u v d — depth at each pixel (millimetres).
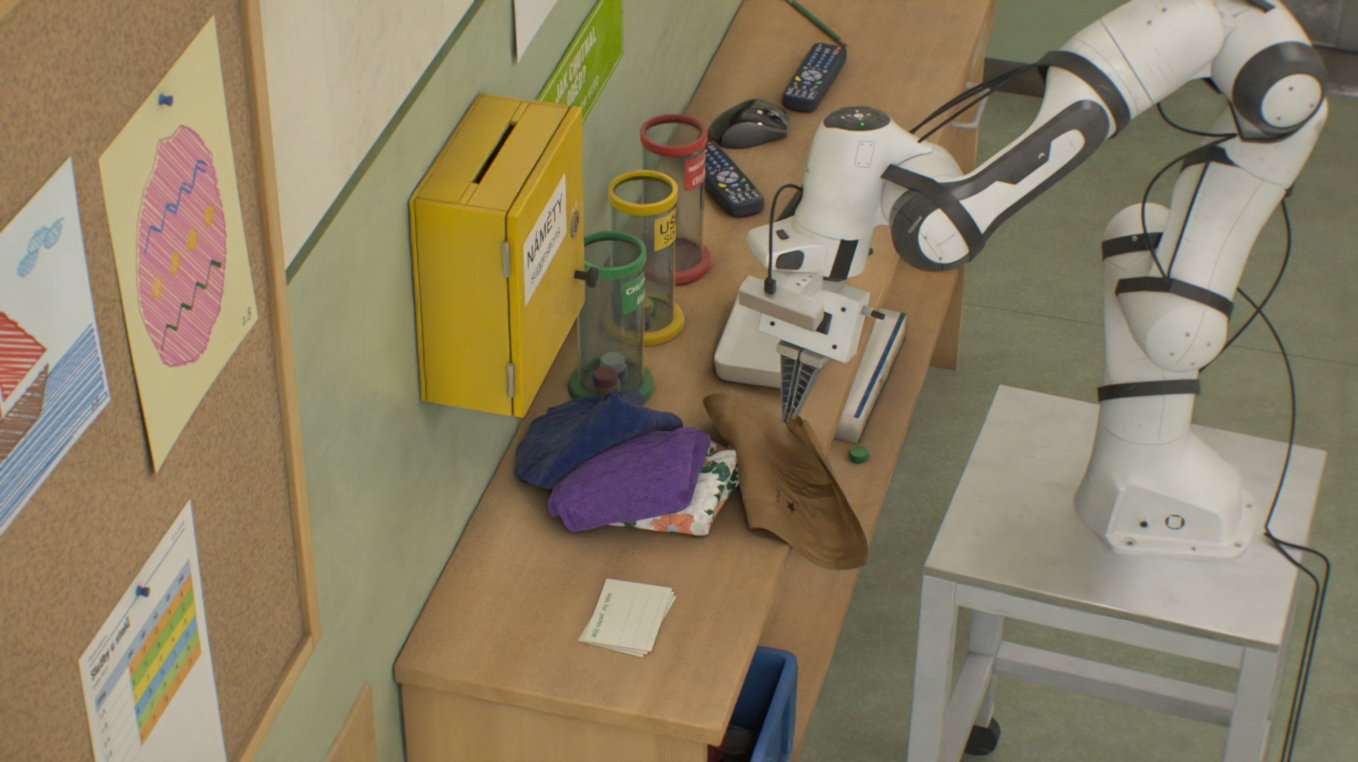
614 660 2809
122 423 1996
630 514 2950
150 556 2090
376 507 2668
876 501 3942
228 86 2090
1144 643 3120
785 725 3447
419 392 2745
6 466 1812
